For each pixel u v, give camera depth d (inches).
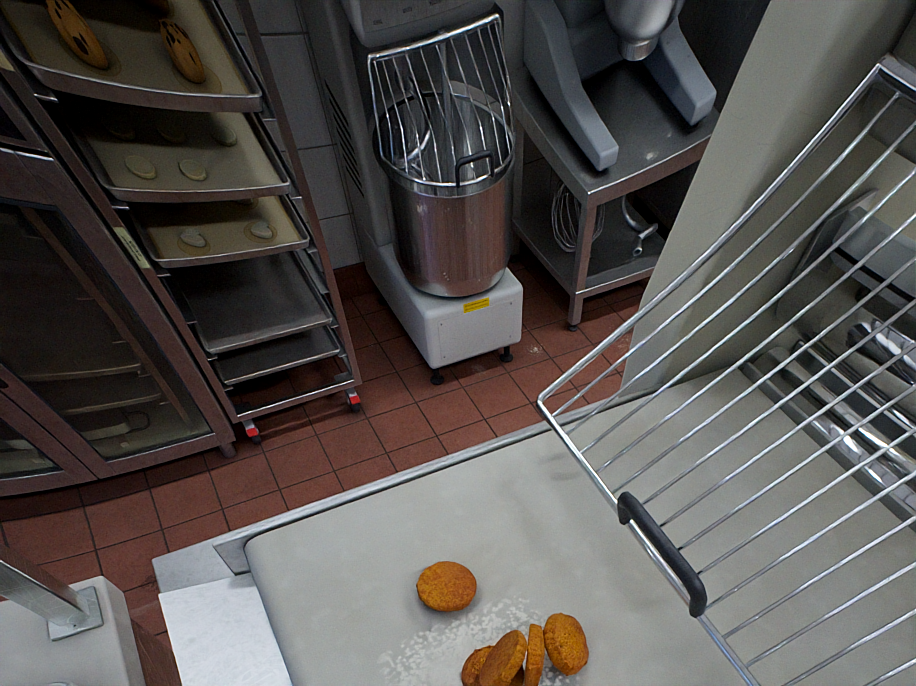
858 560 19.27
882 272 20.12
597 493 20.55
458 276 69.36
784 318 22.41
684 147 75.73
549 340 88.37
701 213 19.54
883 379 19.93
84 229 52.81
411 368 84.98
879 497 14.59
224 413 71.73
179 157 57.80
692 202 19.76
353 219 84.93
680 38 78.18
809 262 21.31
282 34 73.18
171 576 24.98
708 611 18.26
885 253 19.97
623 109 79.16
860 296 20.28
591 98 80.19
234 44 55.15
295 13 72.89
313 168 79.53
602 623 18.02
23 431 62.10
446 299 73.45
